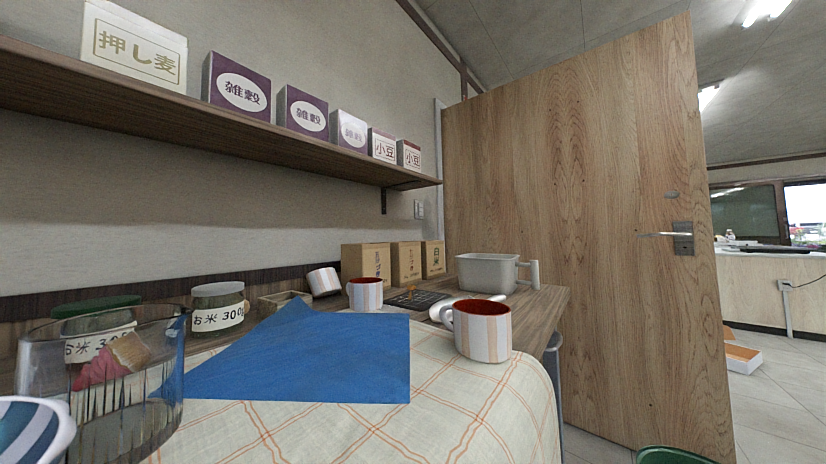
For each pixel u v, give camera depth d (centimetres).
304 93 57.6
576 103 96.3
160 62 38.9
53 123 39.0
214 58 44.7
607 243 88.7
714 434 71.5
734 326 185.9
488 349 30.9
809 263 165.0
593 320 90.5
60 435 12.0
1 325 34.7
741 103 228.7
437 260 96.1
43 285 37.5
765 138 315.9
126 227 44.4
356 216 86.5
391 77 106.3
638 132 84.4
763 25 142.2
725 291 188.2
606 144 89.9
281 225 66.0
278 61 67.9
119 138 44.3
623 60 87.6
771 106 234.9
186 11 52.8
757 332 178.5
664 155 80.1
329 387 26.7
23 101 33.7
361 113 91.2
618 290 86.3
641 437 81.3
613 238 87.7
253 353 34.6
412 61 119.7
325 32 80.7
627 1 126.5
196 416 22.7
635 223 84.1
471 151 124.8
